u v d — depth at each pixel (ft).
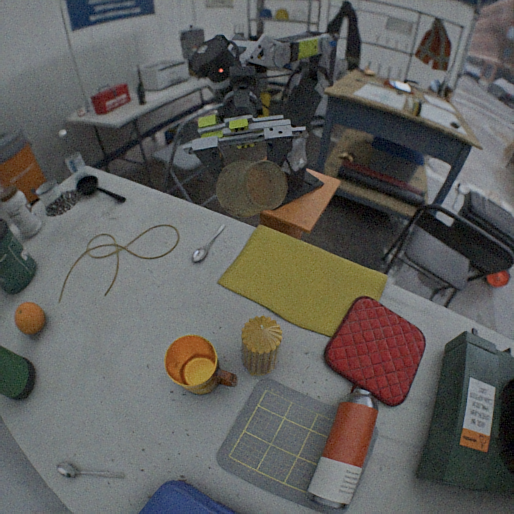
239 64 1.019
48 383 1.274
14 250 1.586
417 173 5.741
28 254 1.807
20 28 2.792
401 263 4.902
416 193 4.843
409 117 3.326
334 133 8.920
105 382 1.328
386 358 1.372
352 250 5.147
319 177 2.512
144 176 7.073
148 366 1.414
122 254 1.986
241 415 1.236
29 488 0.939
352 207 6.041
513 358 1.048
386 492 0.892
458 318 1.536
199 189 6.531
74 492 0.861
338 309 1.648
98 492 0.892
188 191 6.490
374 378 1.300
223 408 1.269
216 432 1.181
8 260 1.526
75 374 1.339
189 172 7.089
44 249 2.042
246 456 1.089
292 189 2.267
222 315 1.645
